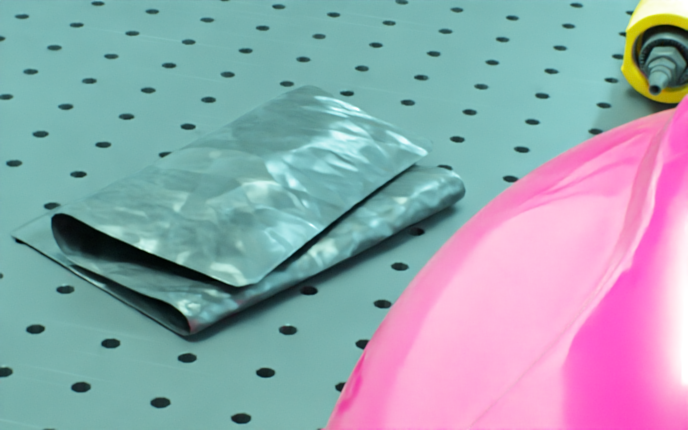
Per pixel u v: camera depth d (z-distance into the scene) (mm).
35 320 584
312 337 583
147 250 596
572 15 824
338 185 637
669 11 725
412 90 747
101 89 734
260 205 614
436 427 335
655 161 346
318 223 617
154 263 603
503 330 338
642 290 319
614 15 826
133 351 572
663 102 748
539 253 349
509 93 749
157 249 595
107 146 696
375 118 688
